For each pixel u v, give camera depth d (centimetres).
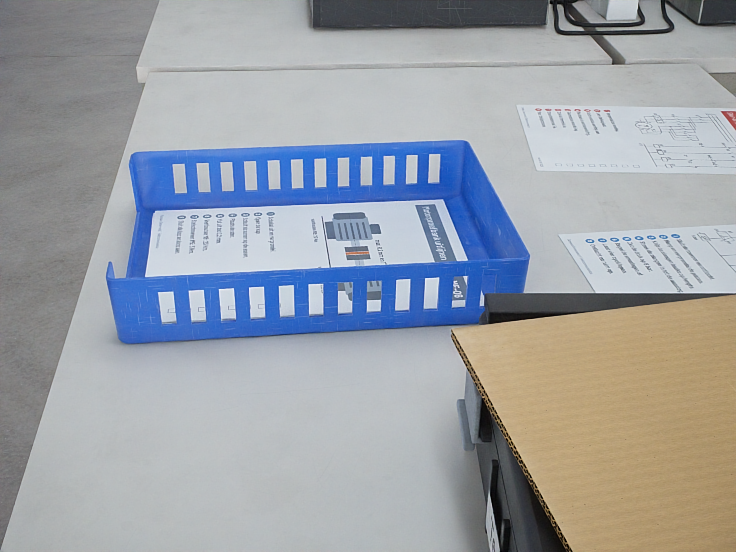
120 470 68.4
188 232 96.9
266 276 79.4
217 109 127.8
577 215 103.0
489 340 61.7
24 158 297.4
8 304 226.7
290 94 133.0
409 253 93.8
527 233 99.4
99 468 68.5
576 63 147.7
